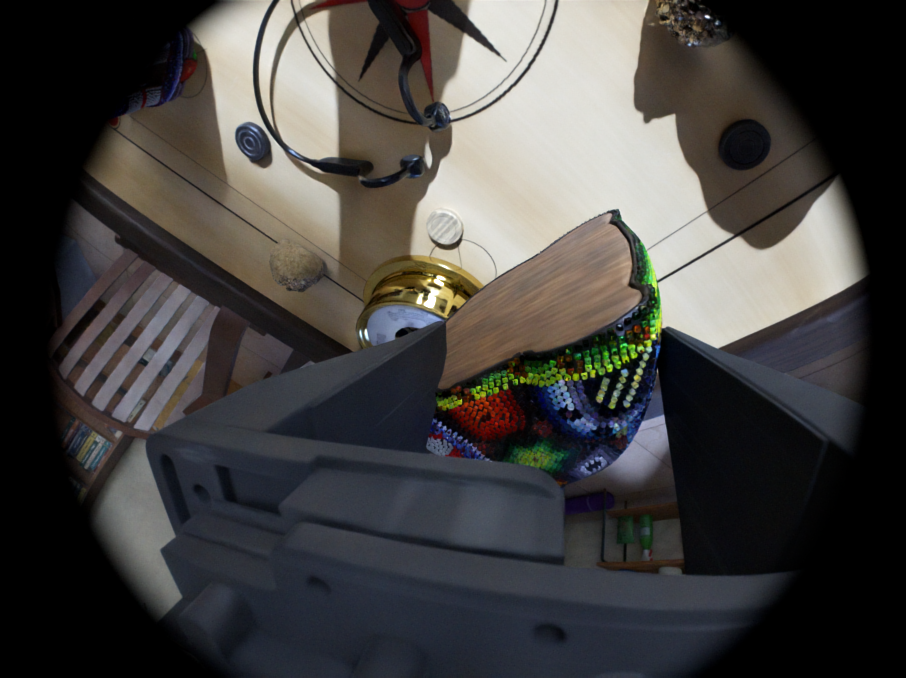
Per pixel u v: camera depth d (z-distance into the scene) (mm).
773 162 198
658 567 1641
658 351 103
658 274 282
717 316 294
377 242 333
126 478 2018
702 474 76
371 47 213
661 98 194
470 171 261
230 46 226
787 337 268
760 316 281
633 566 1714
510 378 99
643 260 96
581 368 86
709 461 73
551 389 93
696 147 208
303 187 307
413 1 188
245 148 281
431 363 108
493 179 261
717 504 68
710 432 73
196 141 294
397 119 245
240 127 267
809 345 265
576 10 174
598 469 127
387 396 82
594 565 2128
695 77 180
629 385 88
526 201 267
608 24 174
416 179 277
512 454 118
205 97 260
